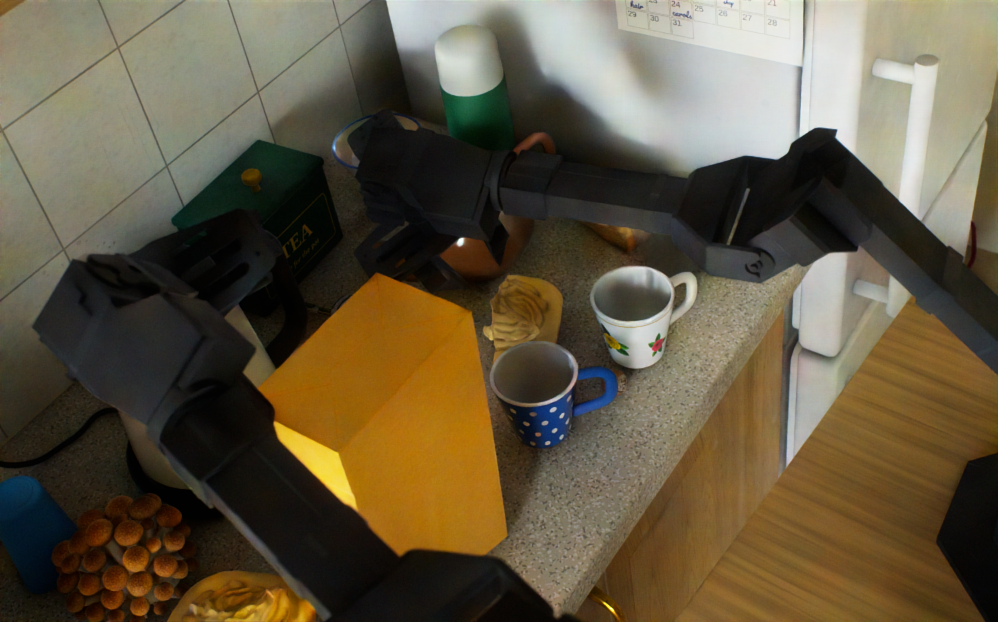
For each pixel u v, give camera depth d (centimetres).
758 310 124.8
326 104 151.6
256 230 75.1
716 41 124.1
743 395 140.7
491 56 131.2
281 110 145.2
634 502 110.2
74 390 130.0
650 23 127.5
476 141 137.1
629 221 87.3
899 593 96.5
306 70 146.6
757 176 87.7
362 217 144.4
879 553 99.4
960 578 96.3
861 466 105.7
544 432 113.0
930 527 100.4
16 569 114.0
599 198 87.4
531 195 88.7
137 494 118.5
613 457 113.8
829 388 149.2
